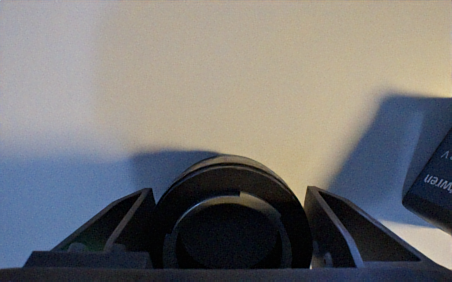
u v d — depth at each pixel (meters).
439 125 0.123
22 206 0.132
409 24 0.119
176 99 0.125
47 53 0.125
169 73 0.124
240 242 0.131
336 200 0.104
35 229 0.133
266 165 0.127
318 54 0.122
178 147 0.127
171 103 0.125
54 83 0.126
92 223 0.097
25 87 0.126
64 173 0.130
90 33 0.123
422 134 0.124
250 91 0.124
